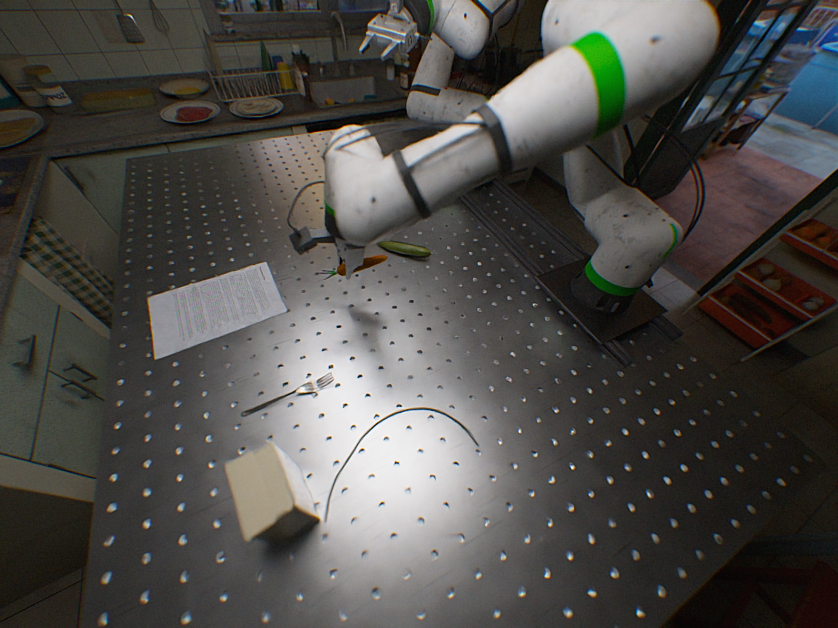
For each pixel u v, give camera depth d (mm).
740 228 2773
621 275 740
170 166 1217
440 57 1084
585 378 749
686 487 615
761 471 642
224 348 752
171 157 1257
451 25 803
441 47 1081
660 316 842
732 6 1690
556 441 655
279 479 431
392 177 438
